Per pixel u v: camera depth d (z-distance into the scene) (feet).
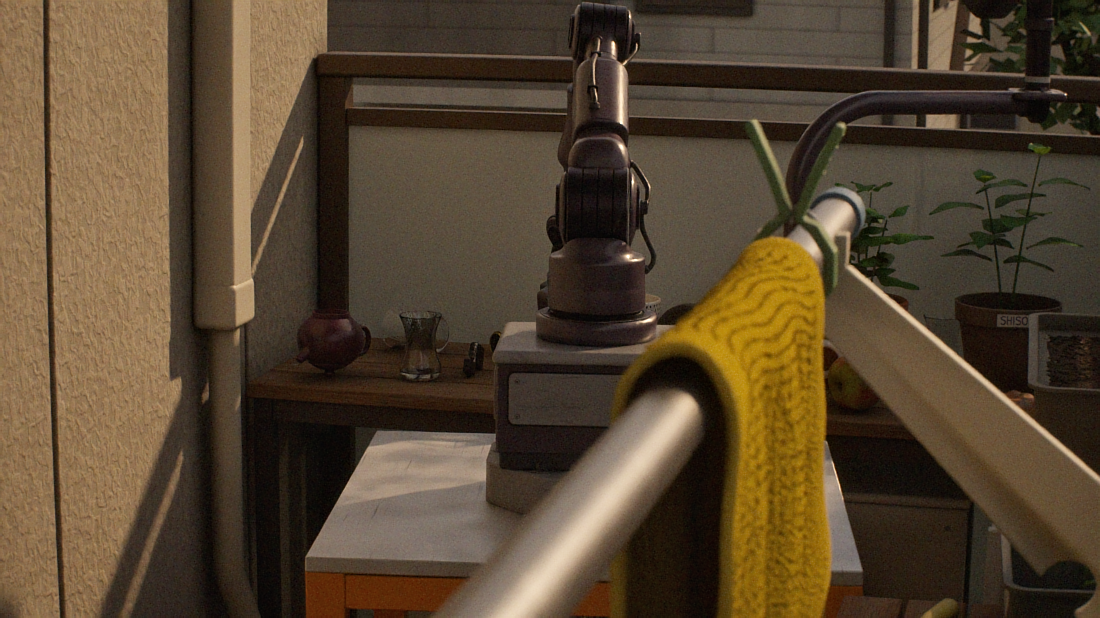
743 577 2.757
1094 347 8.029
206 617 9.615
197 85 9.116
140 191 8.703
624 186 7.723
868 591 9.373
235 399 9.405
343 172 10.721
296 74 10.400
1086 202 9.982
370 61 10.549
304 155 10.577
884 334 3.800
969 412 3.788
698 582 3.235
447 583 7.186
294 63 10.363
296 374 9.866
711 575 3.345
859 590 7.109
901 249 10.218
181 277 9.167
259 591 9.840
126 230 8.591
